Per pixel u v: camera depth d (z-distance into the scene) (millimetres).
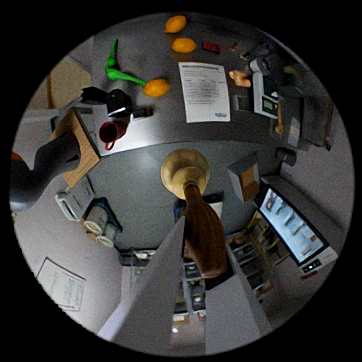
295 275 870
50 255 444
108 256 1748
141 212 1731
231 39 160
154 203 1673
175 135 429
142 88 296
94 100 205
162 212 1797
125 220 1781
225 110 390
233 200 1949
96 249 1448
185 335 682
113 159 1212
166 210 1786
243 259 2196
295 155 1155
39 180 155
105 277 1300
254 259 1810
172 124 402
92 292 766
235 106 364
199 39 174
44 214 551
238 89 333
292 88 224
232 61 244
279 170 1733
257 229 2582
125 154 1217
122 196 1515
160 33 141
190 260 2213
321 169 713
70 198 811
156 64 243
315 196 860
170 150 1300
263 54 164
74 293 458
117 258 2079
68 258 709
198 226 54
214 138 458
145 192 1546
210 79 305
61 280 406
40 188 161
